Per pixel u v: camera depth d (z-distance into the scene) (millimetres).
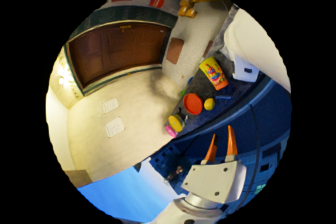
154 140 863
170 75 1695
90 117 663
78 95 578
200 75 323
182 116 591
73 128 376
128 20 341
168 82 1609
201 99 381
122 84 1207
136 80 1369
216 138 141
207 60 201
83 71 510
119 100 1010
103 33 316
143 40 987
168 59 1470
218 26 362
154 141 855
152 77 1561
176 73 1522
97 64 704
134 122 911
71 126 355
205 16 334
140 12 284
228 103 265
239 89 197
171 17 579
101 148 542
